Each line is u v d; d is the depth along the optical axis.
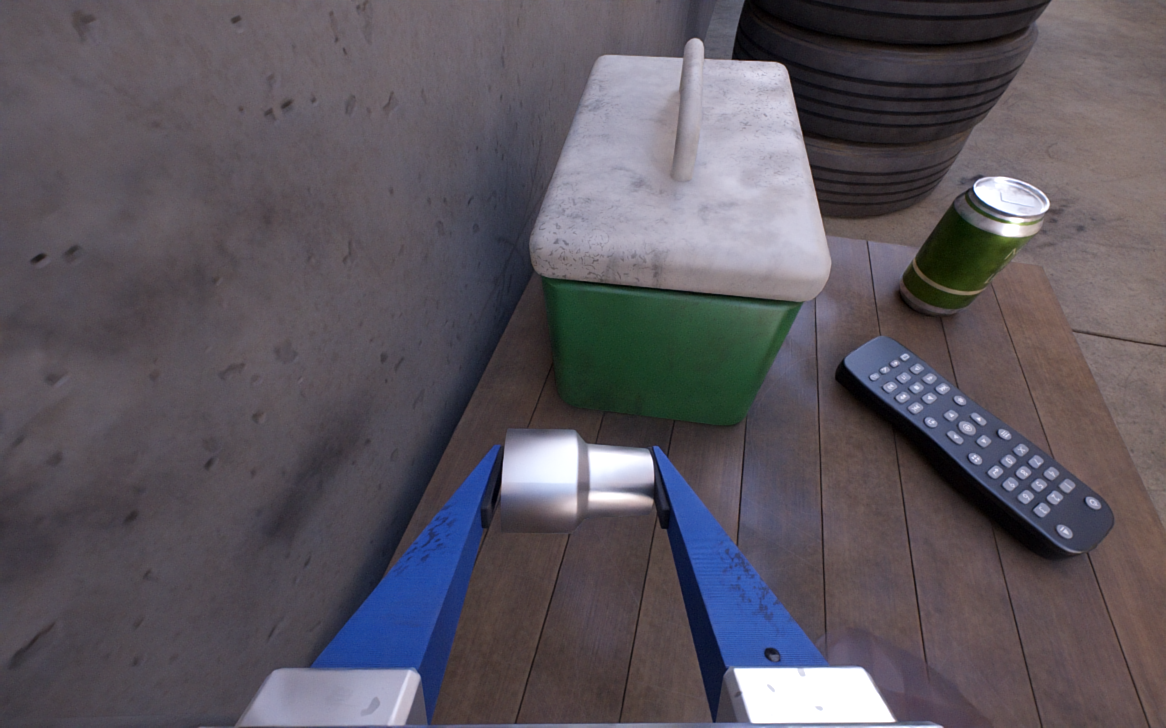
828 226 1.812
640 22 0.924
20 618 0.153
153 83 0.159
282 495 0.253
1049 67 2.636
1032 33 1.473
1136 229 1.768
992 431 0.356
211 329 0.196
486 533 0.345
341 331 0.272
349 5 0.232
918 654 0.294
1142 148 2.109
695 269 0.257
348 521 0.316
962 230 0.394
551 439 0.131
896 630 0.302
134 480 0.178
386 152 0.279
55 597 0.161
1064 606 0.308
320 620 0.307
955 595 0.313
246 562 0.238
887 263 0.512
